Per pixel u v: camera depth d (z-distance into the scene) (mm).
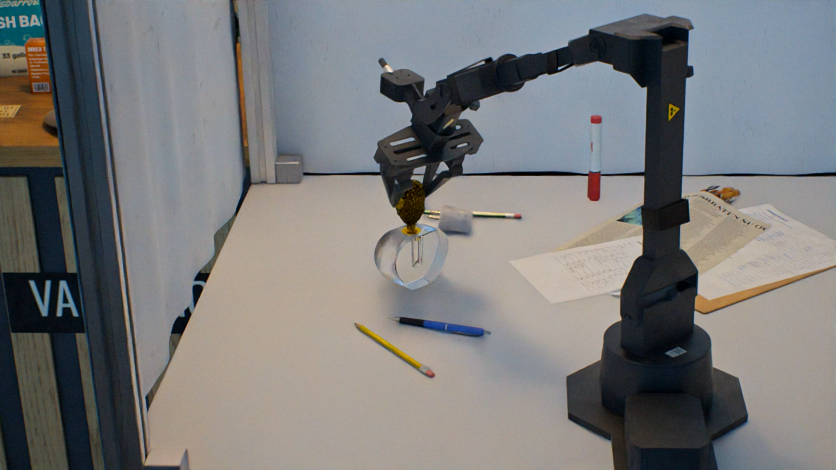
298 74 2374
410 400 1759
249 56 2312
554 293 2012
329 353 1870
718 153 2385
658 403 1635
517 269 2084
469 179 2400
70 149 1429
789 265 2071
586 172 2412
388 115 2393
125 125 1677
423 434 1689
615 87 2351
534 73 1711
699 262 2083
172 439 1690
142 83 1769
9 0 2805
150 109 1815
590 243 2157
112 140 1453
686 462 1557
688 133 2370
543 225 2224
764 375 1797
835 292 1999
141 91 1755
